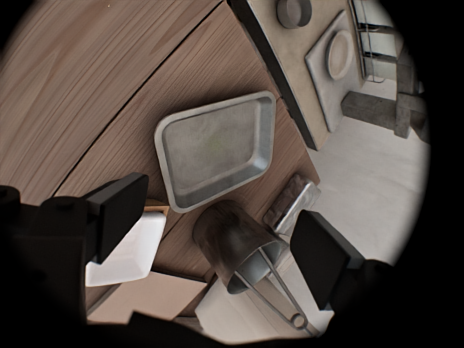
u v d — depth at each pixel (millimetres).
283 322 324
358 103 406
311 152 741
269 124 307
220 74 260
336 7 330
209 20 225
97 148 215
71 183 213
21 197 188
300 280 531
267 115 304
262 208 443
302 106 379
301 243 79
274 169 408
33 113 170
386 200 504
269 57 312
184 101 248
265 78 303
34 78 161
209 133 282
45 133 182
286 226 442
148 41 201
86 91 189
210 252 297
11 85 152
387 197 506
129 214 76
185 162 279
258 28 272
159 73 220
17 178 180
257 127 324
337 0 325
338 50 351
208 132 280
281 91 374
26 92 161
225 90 274
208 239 307
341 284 51
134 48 197
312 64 332
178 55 223
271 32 276
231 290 286
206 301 430
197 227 334
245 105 297
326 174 661
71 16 158
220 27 236
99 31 175
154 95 226
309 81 362
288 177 451
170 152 260
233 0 255
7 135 163
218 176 322
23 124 169
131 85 209
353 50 388
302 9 271
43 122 178
